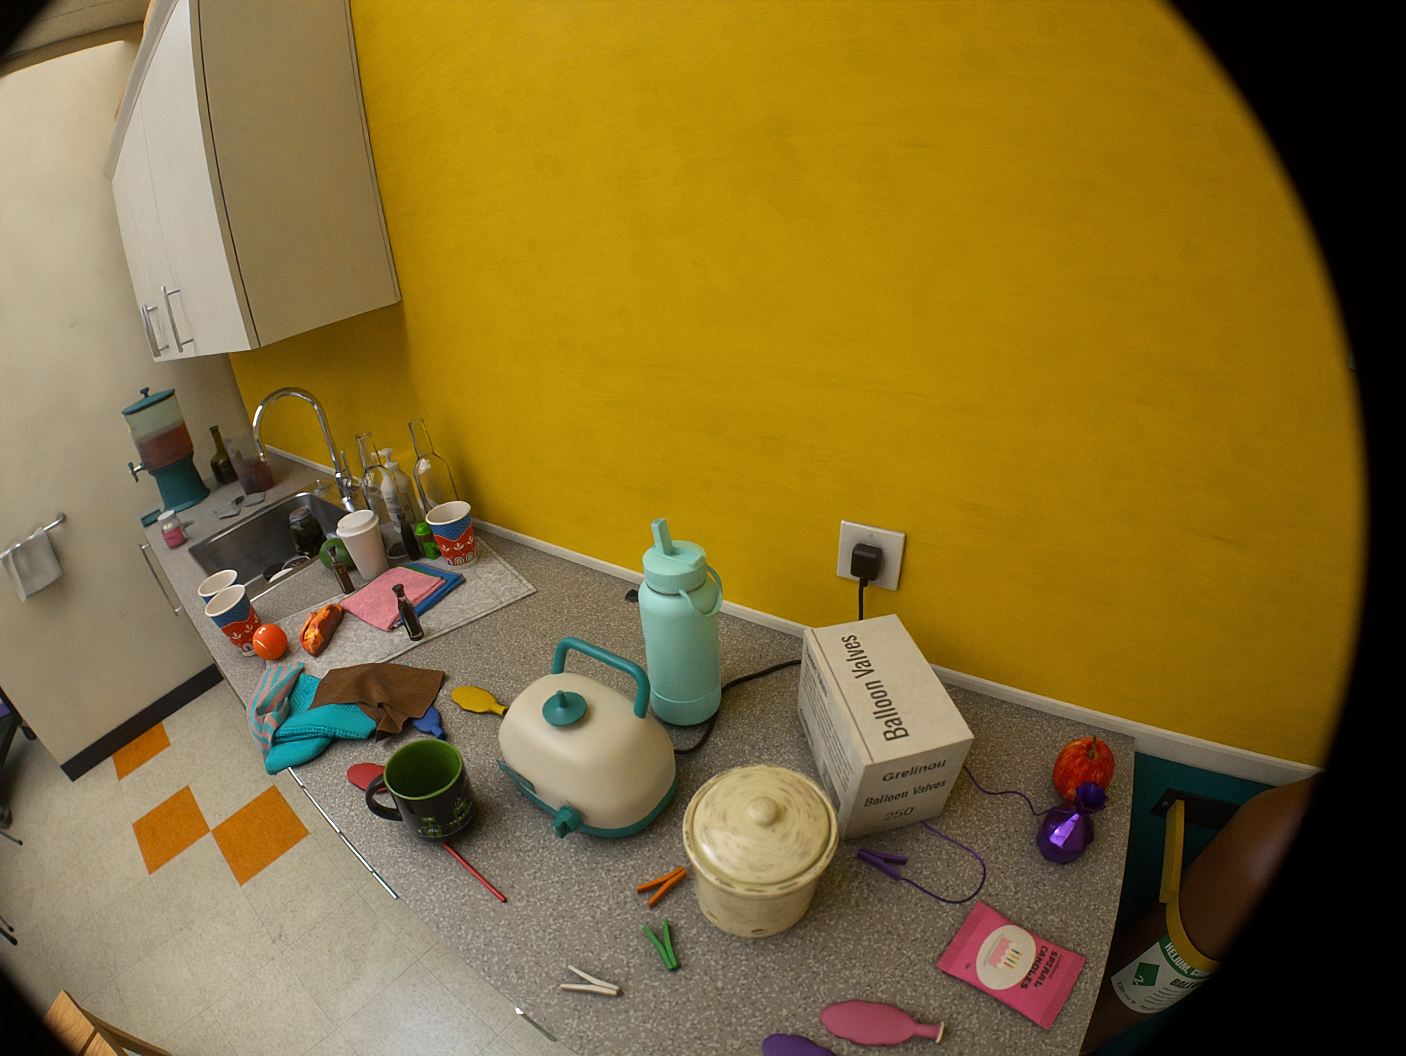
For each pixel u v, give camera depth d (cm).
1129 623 48.8
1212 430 35.8
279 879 138.2
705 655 65.1
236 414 213.5
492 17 63.9
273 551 158.8
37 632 155.1
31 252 127.7
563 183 72.1
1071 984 30.1
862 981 38.6
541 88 66.1
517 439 104.2
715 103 54.3
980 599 61.2
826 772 57.4
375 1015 102.4
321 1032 96.3
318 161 85.6
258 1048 88.7
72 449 160.1
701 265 65.9
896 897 45.2
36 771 169.2
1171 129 26.9
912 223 48.4
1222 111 21.8
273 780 174.2
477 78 71.1
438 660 88.5
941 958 37.8
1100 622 51.3
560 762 55.5
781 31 45.5
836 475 67.5
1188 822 47.3
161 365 183.0
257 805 164.0
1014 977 32.9
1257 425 31.8
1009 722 60.0
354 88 85.5
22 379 137.9
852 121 46.8
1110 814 44.2
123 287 162.3
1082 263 39.2
